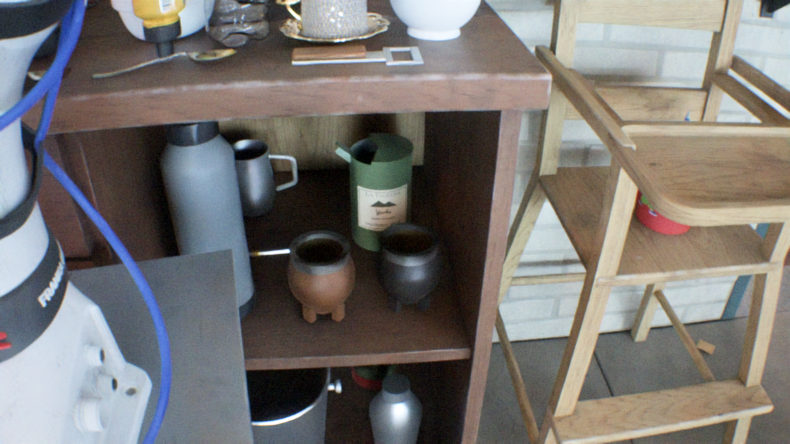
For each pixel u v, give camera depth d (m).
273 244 0.970
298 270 0.773
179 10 0.523
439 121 0.966
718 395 0.943
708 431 1.247
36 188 0.335
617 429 0.899
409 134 1.144
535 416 1.311
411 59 0.548
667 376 1.394
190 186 0.694
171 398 0.447
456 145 0.834
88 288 0.550
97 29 0.669
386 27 0.585
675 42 1.097
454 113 0.836
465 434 0.875
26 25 0.238
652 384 1.375
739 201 0.573
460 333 0.810
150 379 0.461
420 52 0.565
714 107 1.011
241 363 0.480
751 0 1.050
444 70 0.526
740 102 0.898
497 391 1.374
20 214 0.317
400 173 0.890
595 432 0.897
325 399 0.991
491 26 0.642
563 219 0.954
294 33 0.584
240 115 0.521
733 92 0.915
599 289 0.839
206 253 0.599
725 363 1.418
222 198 0.721
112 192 0.654
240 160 0.969
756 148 0.701
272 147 1.133
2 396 0.323
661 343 1.487
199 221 0.721
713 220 0.570
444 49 0.573
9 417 0.321
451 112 0.858
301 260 0.767
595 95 0.856
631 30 1.078
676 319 1.259
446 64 0.539
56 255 0.376
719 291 1.489
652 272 0.838
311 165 1.162
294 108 0.522
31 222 0.347
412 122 1.131
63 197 0.574
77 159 0.575
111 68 0.548
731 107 1.184
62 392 0.351
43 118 0.350
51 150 0.543
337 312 0.817
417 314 0.841
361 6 0.571
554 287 1.418
